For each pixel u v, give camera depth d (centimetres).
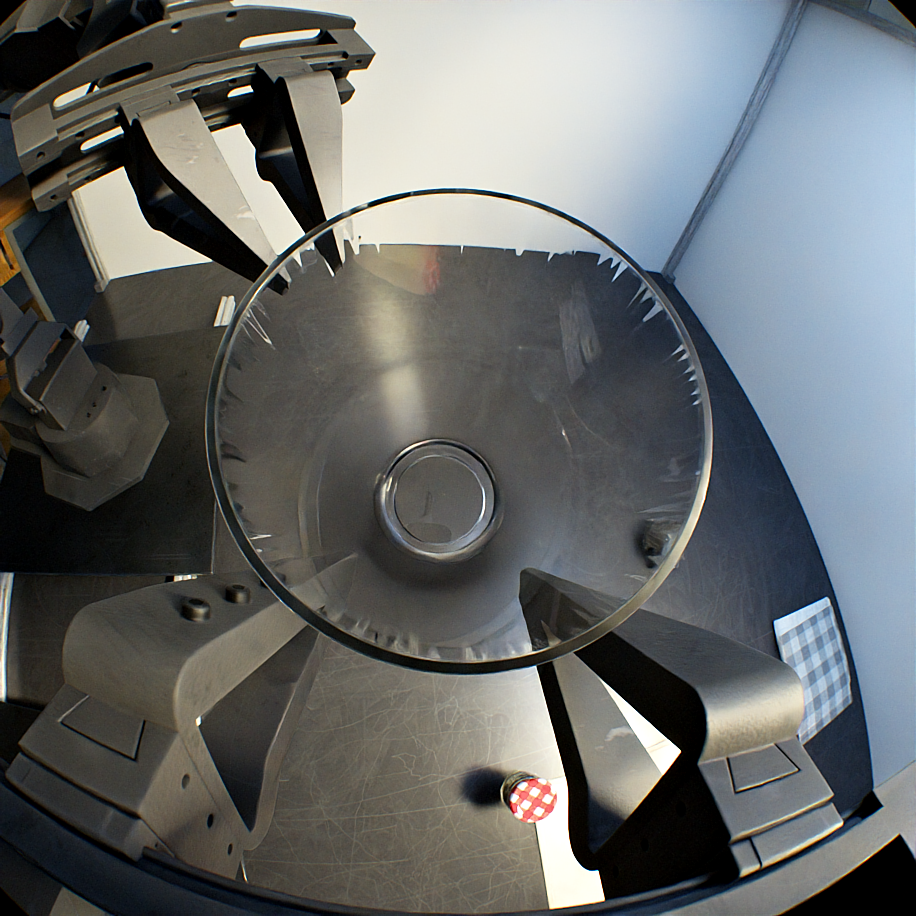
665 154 64.4
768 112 49.9
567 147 63.1
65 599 36.0
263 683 7.5
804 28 31.8
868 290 43.2
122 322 58.9
